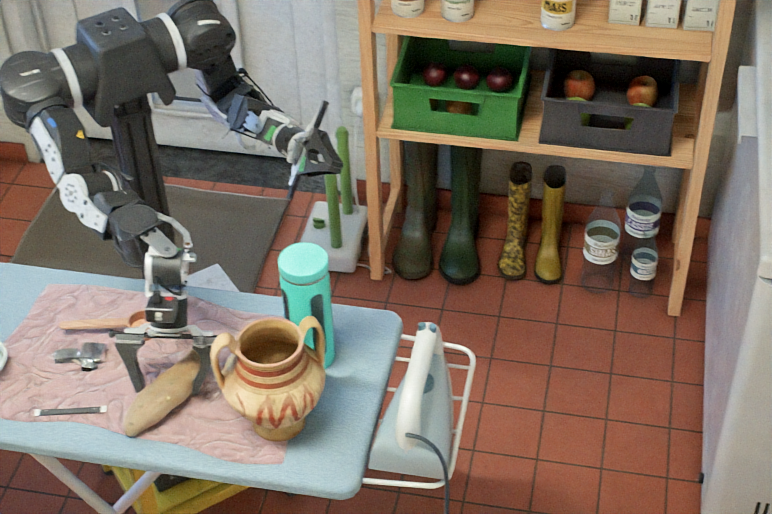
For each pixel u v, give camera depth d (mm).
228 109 2366
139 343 1948
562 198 3380
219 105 2361
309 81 3636
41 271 2226
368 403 1982
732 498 2693
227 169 3825
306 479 1878
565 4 2839
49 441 1945
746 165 2707
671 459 2985
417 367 1866
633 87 3121
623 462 2983
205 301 2158
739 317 2508
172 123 3845
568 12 2857
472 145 3091
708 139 2940
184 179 3804
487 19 2927
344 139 3368
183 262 1923
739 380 2469
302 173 2166
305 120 3734
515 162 3412
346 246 3451
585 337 3281
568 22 2875
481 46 3287
